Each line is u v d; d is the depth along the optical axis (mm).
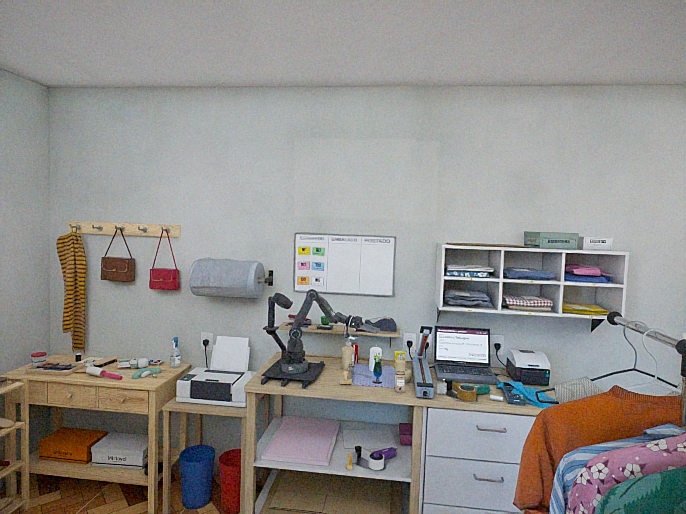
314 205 2758
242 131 2790
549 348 2629
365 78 2536
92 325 2990
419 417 2143
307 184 2757
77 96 2915
